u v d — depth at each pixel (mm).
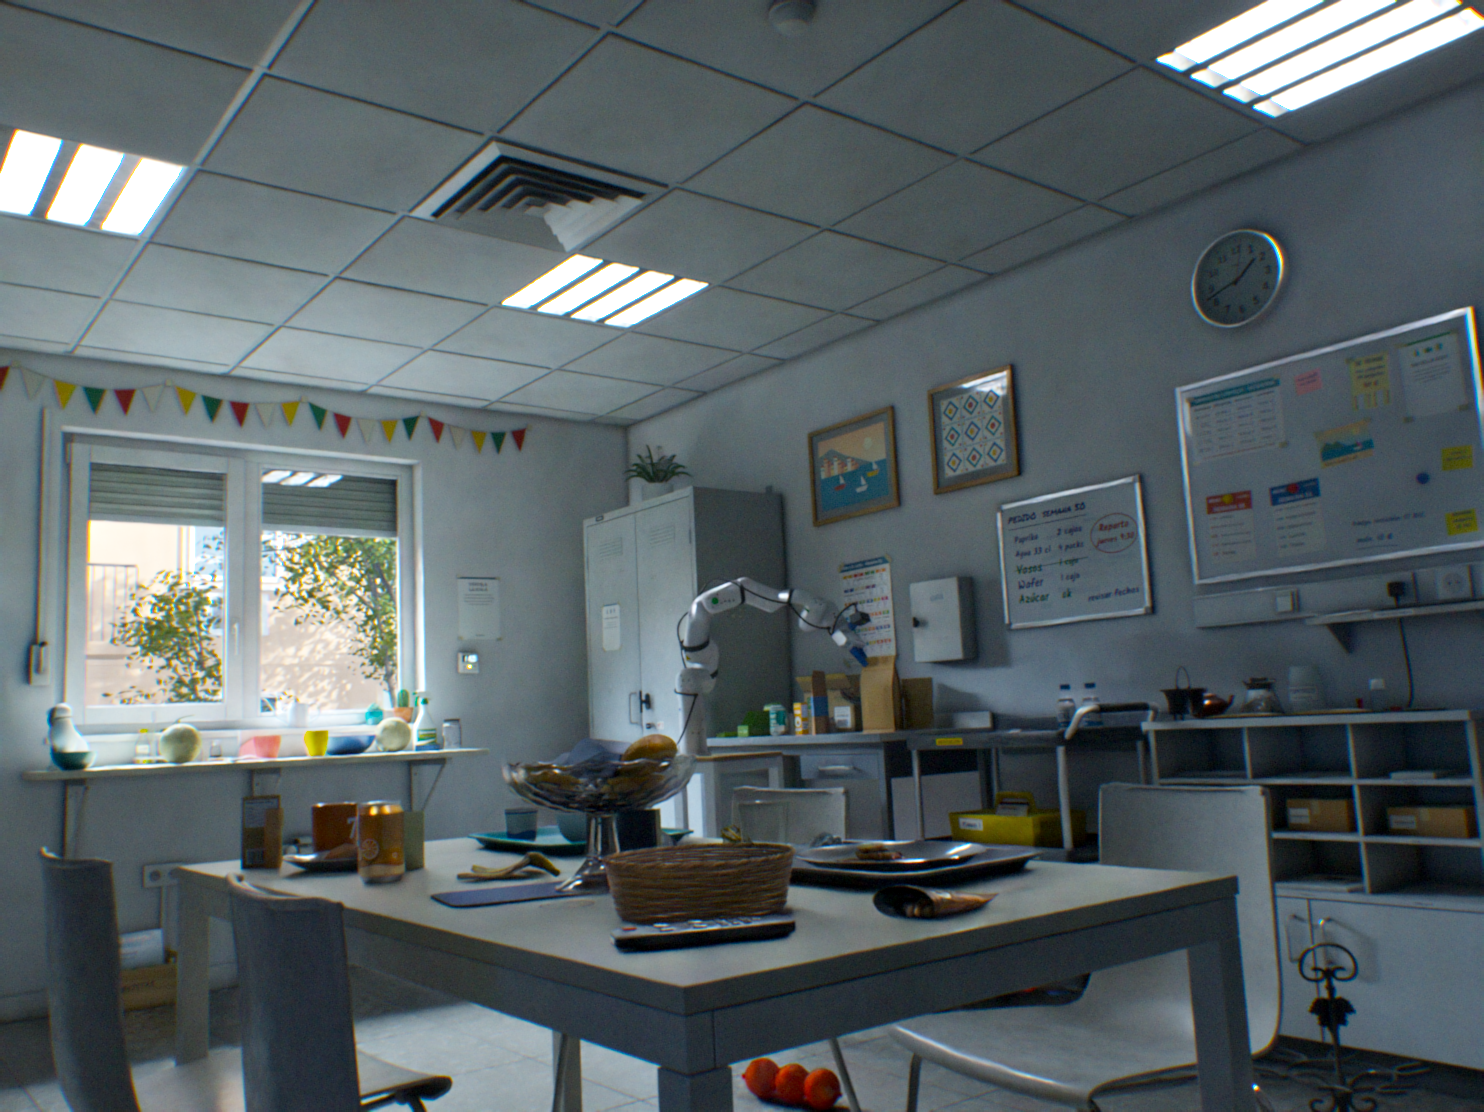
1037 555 4331
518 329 4896
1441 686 3264
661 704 5284
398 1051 3810
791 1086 3071
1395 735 3268
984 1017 2060
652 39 2889
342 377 5418
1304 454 3578
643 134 3346
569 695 6114
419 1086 1894
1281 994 1863
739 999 1006
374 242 3997
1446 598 3225
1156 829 2144
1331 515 3506
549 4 2743
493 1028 4053
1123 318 4105
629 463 6504
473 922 1370
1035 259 4399
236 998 4745
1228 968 1428
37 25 2719
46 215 3684
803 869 1544
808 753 4437
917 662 4660
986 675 4503
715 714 5085
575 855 2077
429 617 5723
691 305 4713
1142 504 4004
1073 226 4123
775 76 3080
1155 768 3567
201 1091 1908
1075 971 1265
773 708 4663
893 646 4884
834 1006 1068
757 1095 3145
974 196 3847
